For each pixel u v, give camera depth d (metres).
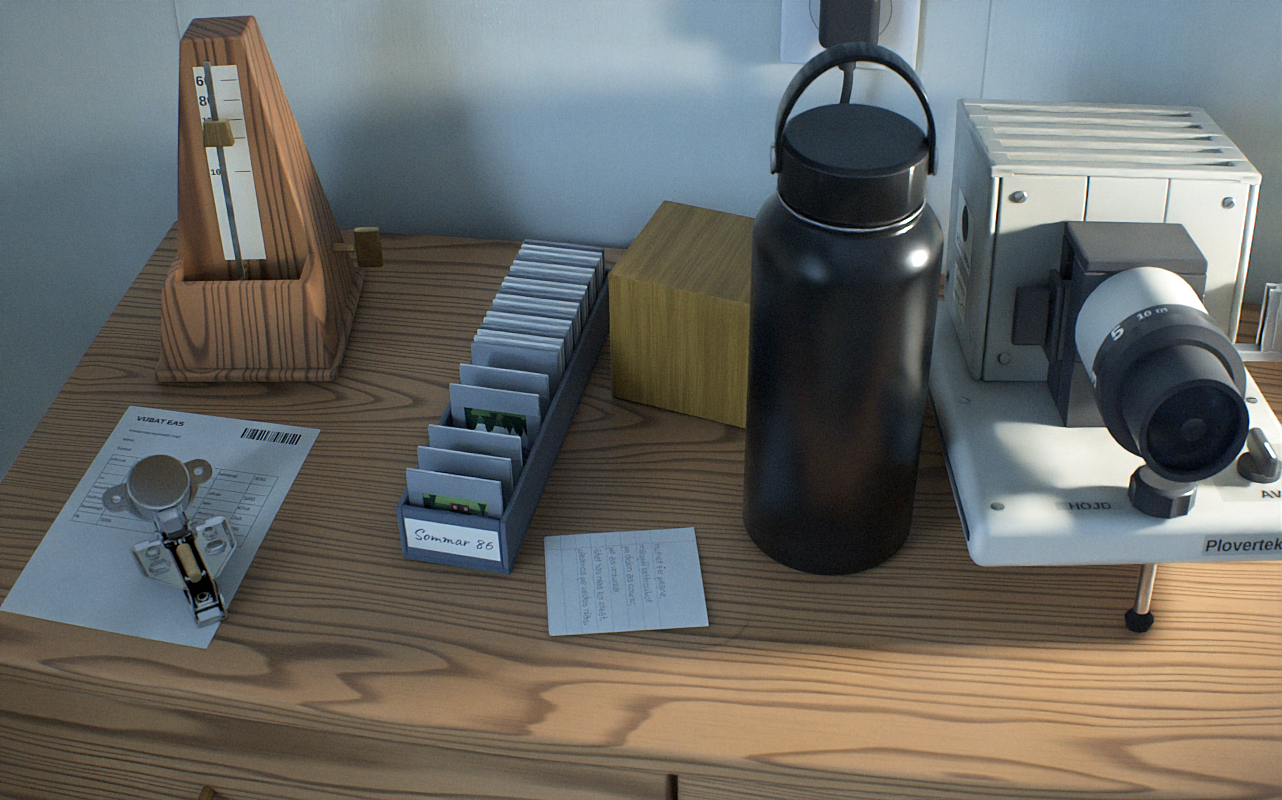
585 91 1.033
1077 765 0.731
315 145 1.087
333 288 0.988
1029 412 0.845
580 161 1.066
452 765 0.782
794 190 0.722
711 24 0.992
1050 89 0.982
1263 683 0.767
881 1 0.955
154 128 1.096
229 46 0.874
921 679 0.777
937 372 0.888
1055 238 0.833
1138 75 0.966
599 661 0.790
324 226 0.985
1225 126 0.976
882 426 0.776
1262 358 0.837
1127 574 0.832
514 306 0.937
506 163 1.075
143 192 1.131
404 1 1.011
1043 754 0.738
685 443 0.921
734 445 0.919
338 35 1.033
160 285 1.054
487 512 0.827
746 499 0.846
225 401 0.954
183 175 0.925
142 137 1.102
